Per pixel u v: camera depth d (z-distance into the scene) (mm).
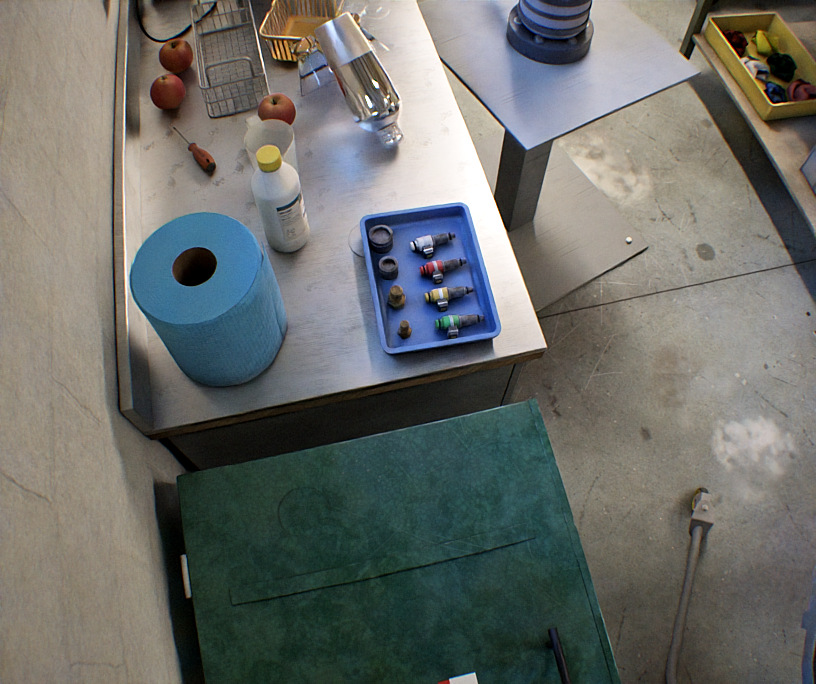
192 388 1014
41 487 619
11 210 667
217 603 879
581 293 2108
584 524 1801
